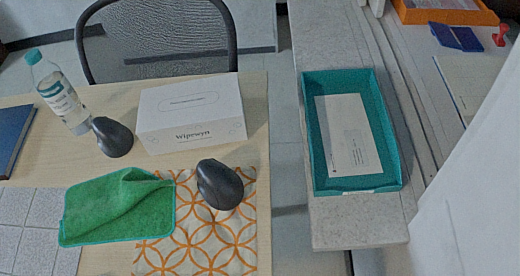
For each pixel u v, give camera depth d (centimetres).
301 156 148.5
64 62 210.3
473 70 77.9
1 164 63.6
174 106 61.5
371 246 56.6
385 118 67.3
